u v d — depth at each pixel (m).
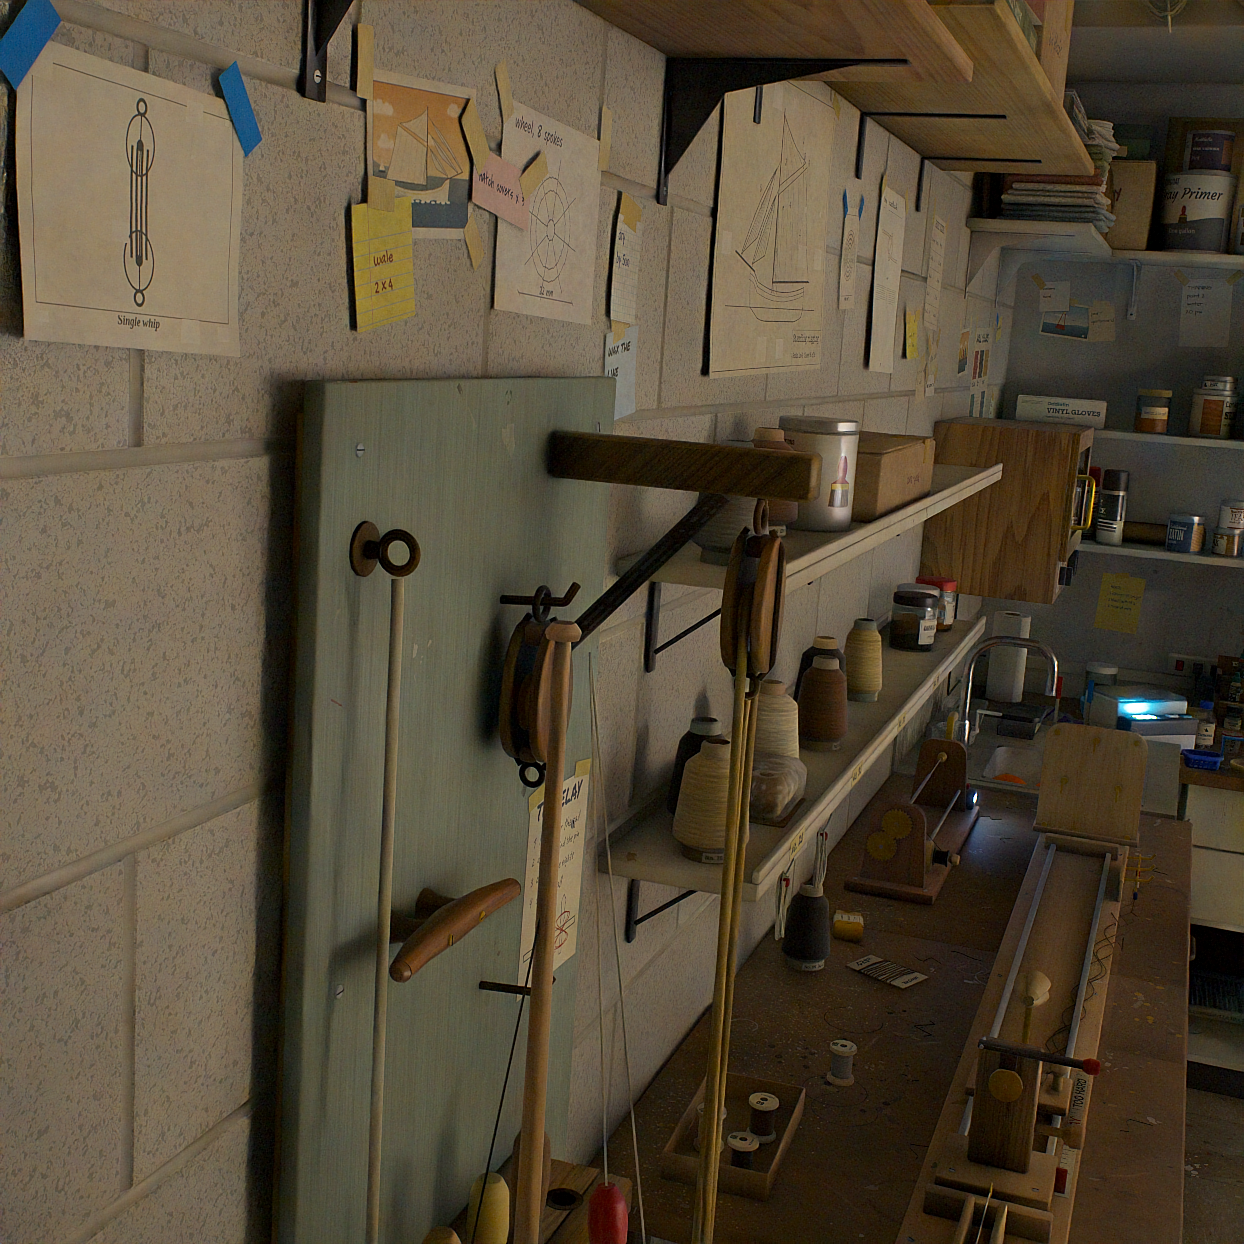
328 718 0.937
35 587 0.733
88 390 0.751
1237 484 4.076
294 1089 0.965
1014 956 2.193
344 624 0.941
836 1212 1.557
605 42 1.306
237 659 0.900
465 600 1.098
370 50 0.950
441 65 1.041
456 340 1.111
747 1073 1.838
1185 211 3.796
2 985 0.745
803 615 2.268
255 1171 0.991
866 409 2.512
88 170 0.723
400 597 0.945
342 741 0.957
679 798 1.533
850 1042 1.841
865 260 2.381
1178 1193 1.637
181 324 0.801
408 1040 1.099
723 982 1.210
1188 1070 3.794
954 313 3.248
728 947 1.254
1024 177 3.203
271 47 0.857
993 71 1.821
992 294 3.768
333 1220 1.025
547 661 1.126
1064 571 3.191
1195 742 3.801
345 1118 1.023
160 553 0.820
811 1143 1.688
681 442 1.181
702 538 1.468
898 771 3.193
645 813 1.670
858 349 2.399
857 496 1.905
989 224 3.215
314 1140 0.987
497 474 1.123
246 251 0.858
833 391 2.272
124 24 0.747
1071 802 2.752
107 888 0.812
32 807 0.750
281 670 0.946
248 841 0.935
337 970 0.987
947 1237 1.487
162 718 0.839
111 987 0.826
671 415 1.595
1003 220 3.205
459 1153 1.212
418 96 1.014
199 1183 0.931
